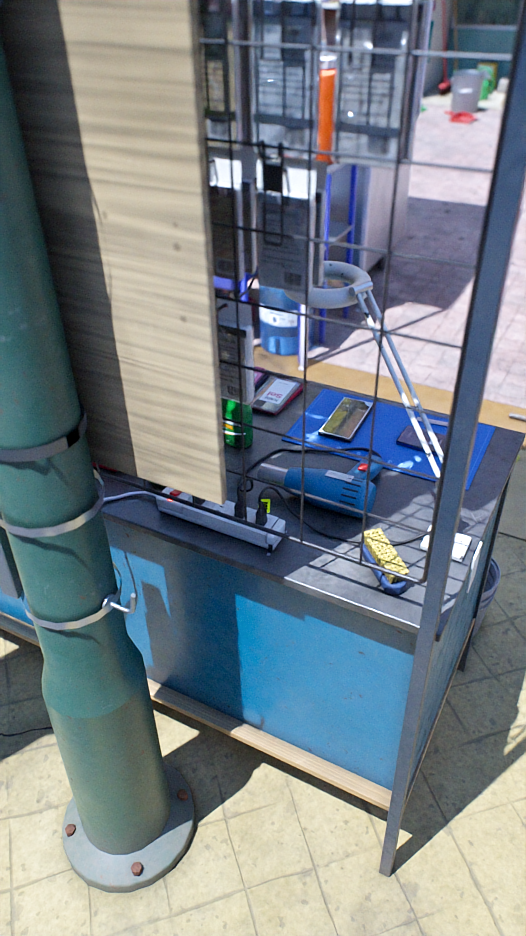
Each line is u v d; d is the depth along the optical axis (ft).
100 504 3.584
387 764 4.834
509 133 2.255
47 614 3.808
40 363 2.981
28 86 2.651
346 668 4.472
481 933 4.953
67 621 3.823
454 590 3.954
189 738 6.122
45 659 4.170
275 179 2.830
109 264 2.932
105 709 4.235
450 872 5.257
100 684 4.168
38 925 5.034
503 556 7.778
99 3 2.354
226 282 11.011
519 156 2.276
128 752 4.554
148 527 4.400
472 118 23.633
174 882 5.230
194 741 6.099
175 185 2.587
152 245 2.779
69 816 5.488
